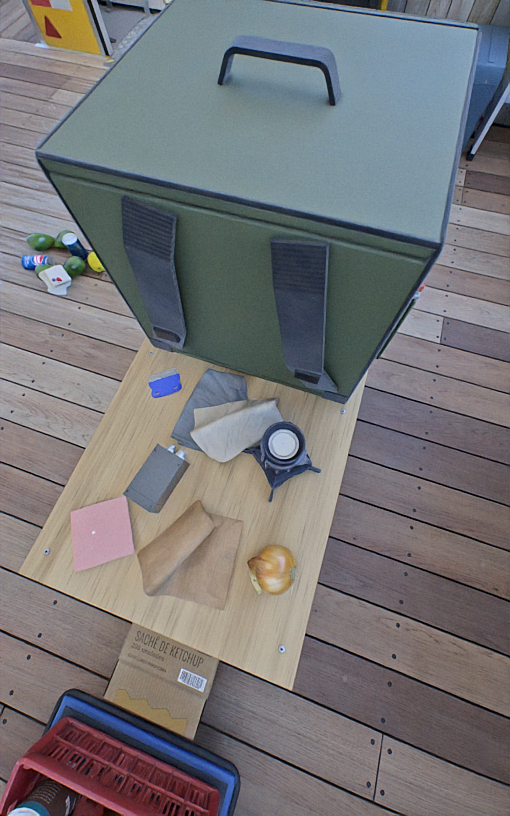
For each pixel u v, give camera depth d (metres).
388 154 0.347
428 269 0.322
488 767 0.870
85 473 0.633
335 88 0.375
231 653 0.522
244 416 0.608
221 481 0.626
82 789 0.624
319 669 0.951
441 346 1.359
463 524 1.097
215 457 0.627
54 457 1.195
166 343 0.696
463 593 1.021
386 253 0.325
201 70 0.413
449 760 0.888
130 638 0.849
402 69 0.409
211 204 0.338
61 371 1.330
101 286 1.496
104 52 2.235
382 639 0.977
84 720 0.792
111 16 2.465
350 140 0.357
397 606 1.009
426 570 1.060
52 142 0.360
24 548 1.080
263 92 0.393
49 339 1.389
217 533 0.581
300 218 0.319
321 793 0.854
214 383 0.693
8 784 0.625
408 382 1.298
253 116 0.375
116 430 0.666
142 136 0.363
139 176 0.337
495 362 1.329
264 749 0.887
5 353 1.365
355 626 0.990
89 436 1.225
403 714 0.912
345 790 0.860
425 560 1.057
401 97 0.386
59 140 0.361
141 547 0.583
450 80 0.398
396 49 0.427
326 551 1.069
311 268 0.351
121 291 0.561
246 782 0.863
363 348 0.481
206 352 0.673
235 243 0.376
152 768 0.726
